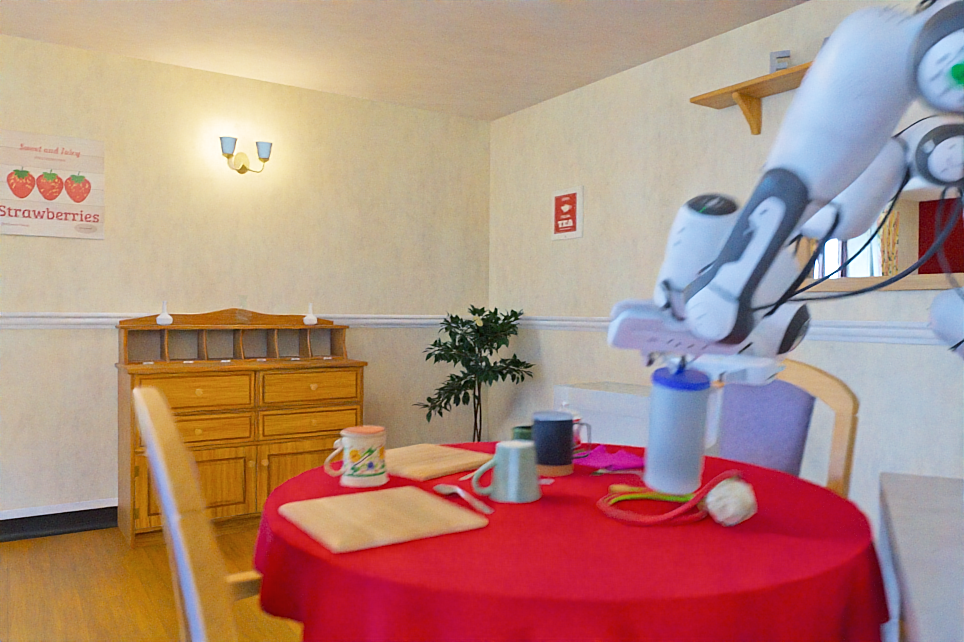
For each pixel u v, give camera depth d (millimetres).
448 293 4694
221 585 810
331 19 3166
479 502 1274
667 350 1155
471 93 4225
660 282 1048
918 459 2573
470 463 1547
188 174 3812
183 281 3807
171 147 3763
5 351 3378
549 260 4326
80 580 2897
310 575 996
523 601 850
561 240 4233
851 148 768
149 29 3288
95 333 3584
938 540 1067
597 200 3977
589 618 840
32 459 3445
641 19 3134
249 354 3982
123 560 3137
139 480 3292
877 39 703
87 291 3562
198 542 797
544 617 847
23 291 3414
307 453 3733
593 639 835
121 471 3518
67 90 3499
